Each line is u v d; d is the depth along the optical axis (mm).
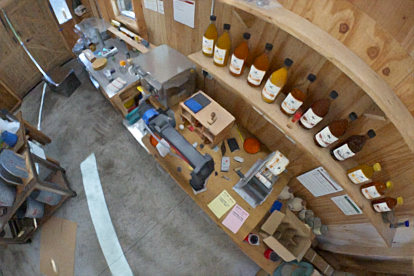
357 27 298
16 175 851
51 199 1350
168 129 567
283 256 897
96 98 2280
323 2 323
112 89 1224
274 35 550
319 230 1059
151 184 1818
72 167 1796
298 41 496
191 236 1621
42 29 1687
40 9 1362
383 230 465
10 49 1350
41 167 1731
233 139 1110
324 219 1087
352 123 528
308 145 613
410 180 377
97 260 1388
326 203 963
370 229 812
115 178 1805
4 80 1581
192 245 1582
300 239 977
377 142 467
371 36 279
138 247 1517
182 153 545
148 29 1324
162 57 995
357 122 506
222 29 708
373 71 336
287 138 906
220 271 1482
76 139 1963
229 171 1021
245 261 1539
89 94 2309
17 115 1232
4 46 1190
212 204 928
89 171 1803
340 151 532
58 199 1450
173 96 1072
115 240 1516
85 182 1740
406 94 278
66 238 1419
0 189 722
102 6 1536
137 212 1673
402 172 406
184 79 1021
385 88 307
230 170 1024
